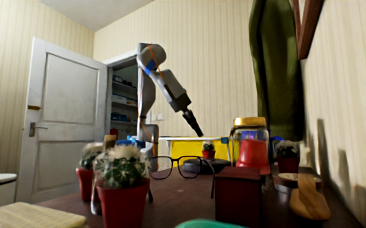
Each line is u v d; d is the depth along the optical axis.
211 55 1.750
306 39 0.387
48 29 2.325
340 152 0.252
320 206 0.176
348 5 0.189
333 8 0.238
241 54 1.593
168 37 2.067
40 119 1.904
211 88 1.713
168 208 0.231
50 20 2.353
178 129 1.864
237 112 1.559
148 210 0.225
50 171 1.944
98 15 2.516
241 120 0.383
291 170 0.395
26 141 1.783
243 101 1.541
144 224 0.189
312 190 0.179
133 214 0.167
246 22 1.599
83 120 2.284
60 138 2.042
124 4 2.313
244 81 1.554
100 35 2.819
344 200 0.250
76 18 2.576
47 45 1.995
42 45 1.955
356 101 0.186
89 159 0.262
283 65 0.665
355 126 0.193
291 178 0.294
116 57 2.521
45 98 1.954
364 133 0.173
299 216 0.173
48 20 2.332
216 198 0.195
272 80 0.653
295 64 0.636
